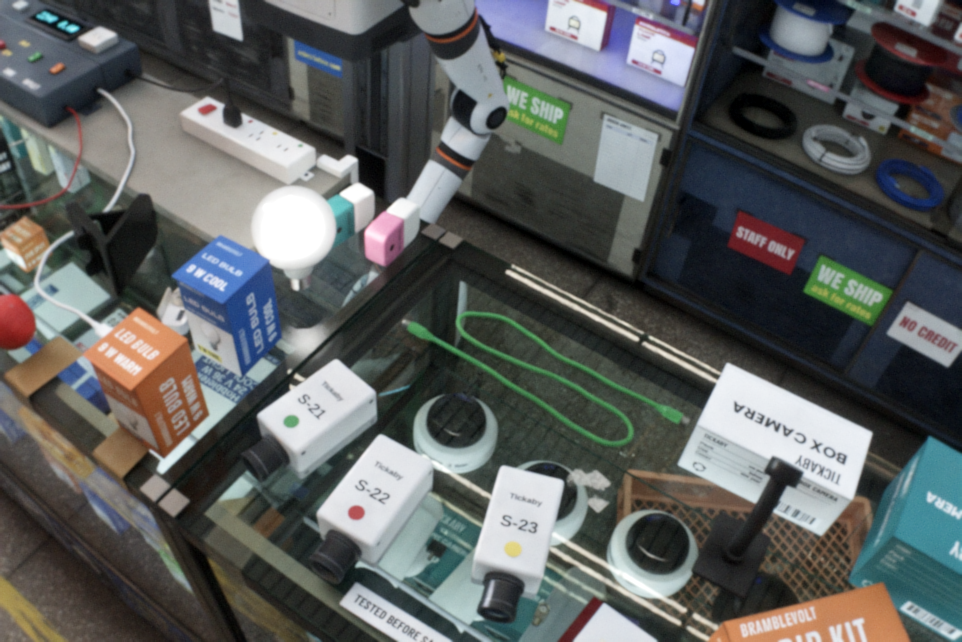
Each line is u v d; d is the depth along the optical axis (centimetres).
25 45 113.7
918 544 69.1
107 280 91.2
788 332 215.0
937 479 74.2
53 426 82.1
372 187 188.8
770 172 185.7
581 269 240.9
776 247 200.3
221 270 79.3
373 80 156.7
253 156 105.4
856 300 196.3
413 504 75.4
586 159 211.3
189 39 273.8
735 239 205.9
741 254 207.9
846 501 75.2
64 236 96.4
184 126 110.2
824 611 69.9
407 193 174.6
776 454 77.5
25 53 112.2
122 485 78.1
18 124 110.8
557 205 227.2
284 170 103.5
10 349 81.8
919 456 77.1
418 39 147.8
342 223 98.8
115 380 70.8
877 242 183.1
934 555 68.5
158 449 76.8
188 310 82.1
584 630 71.0
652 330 227.7
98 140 107.8
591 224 224.7
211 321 81.0
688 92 184.2
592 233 226.6
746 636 67.8
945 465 75.4
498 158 228.0
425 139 169.9
